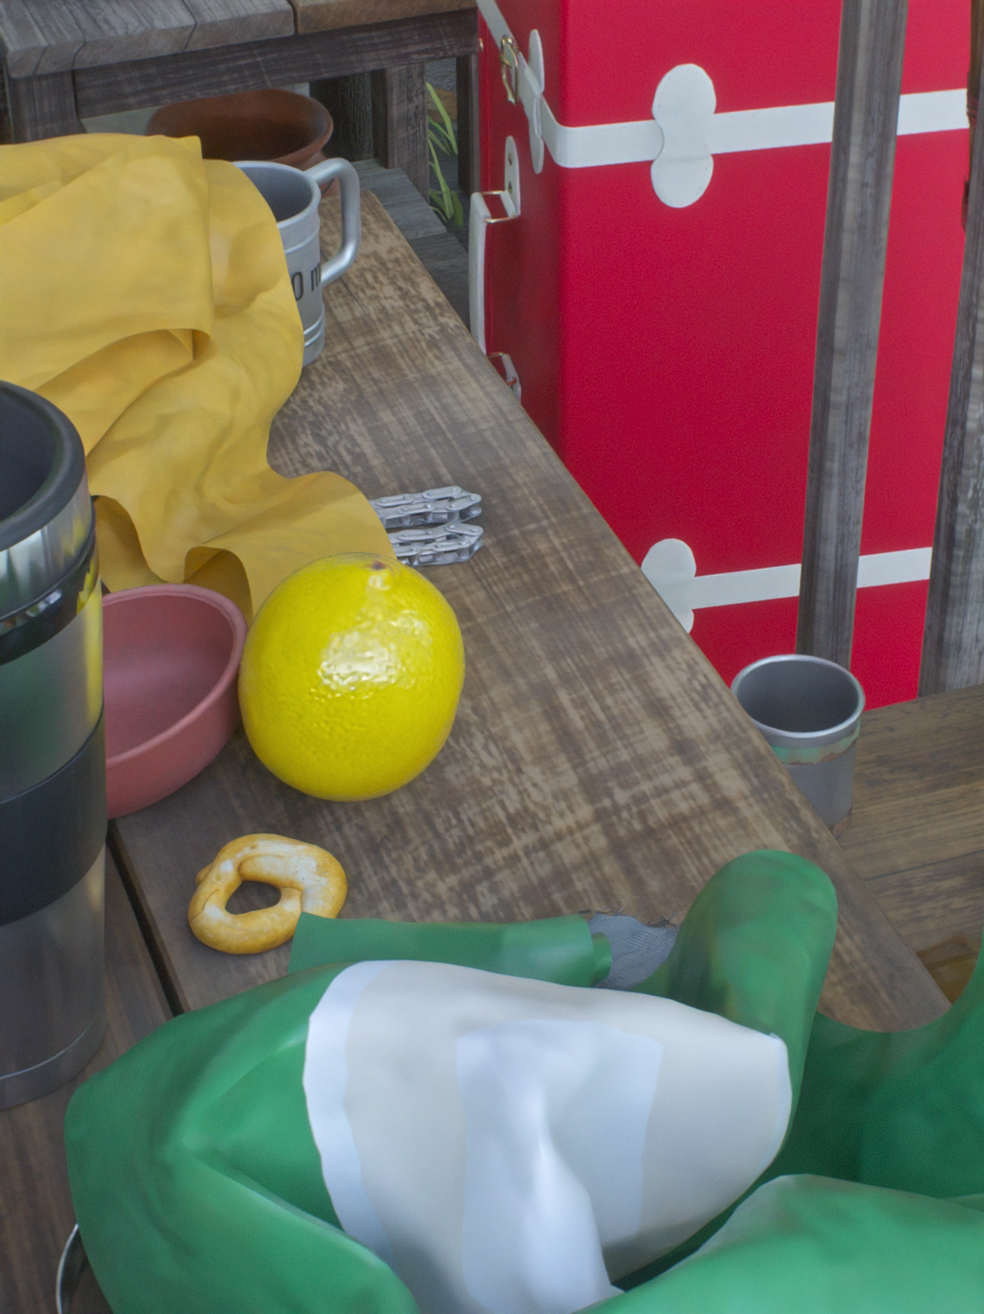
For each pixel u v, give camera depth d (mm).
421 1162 543
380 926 611
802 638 1408
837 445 1322
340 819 775
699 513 1816
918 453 1823
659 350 1734
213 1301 559
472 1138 529
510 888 751
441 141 2930
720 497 1812
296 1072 542
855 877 753
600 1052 534
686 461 1789
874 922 739
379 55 2229
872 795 1121
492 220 1788
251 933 724
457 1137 533
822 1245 494
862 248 1260
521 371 1861
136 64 2160
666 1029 546
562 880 753
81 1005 682
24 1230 654
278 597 743
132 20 2132
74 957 669
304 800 782
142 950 733
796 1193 508
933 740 1150
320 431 941
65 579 600
